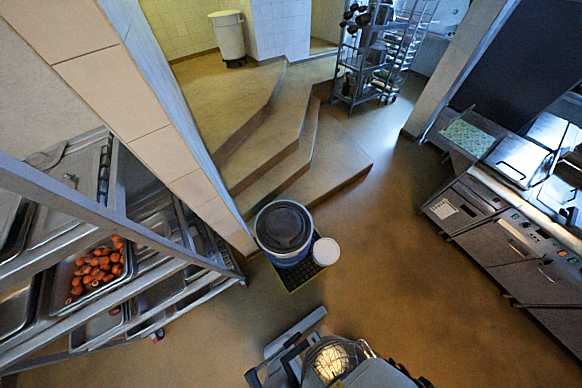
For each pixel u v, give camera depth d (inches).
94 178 15.93
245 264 63.83
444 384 40.33
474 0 49.82
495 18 47.87
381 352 46.28
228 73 106.80
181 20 111.35
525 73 48.65
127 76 12.69
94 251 25.93
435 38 110.02
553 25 39.14
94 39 10.13
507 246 42.89
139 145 17.14
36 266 11.81
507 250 43.24
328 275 60.56
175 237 28.48
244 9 90.16
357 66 91.28
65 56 9.81
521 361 40.82
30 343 19.02
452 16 111.73
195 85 99.39
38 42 8.69
